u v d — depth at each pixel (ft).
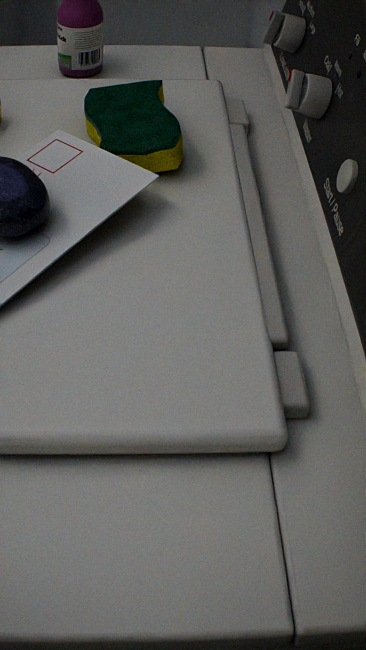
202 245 2.122
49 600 1.481
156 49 3.051
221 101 2.657
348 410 1.846
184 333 1.895
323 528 1.625
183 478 1.695
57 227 2.045
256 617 1.480
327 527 1.627
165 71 2.926
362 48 2.214
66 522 1.604
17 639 1.426
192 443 1.696
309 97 2.344
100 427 1.692
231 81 2.897
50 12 4.756
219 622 1.470
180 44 4.940
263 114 2.742
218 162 2.397
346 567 1.563
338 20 2.415
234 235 2.158
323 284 2.144
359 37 2.246
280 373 1.851
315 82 2.345
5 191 1.992
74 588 1.503
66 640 1.433
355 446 1.775
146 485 1.678
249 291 2.008
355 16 2.299
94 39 2.778
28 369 1.792
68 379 1.779
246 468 1.721
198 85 2.724
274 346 1.922
